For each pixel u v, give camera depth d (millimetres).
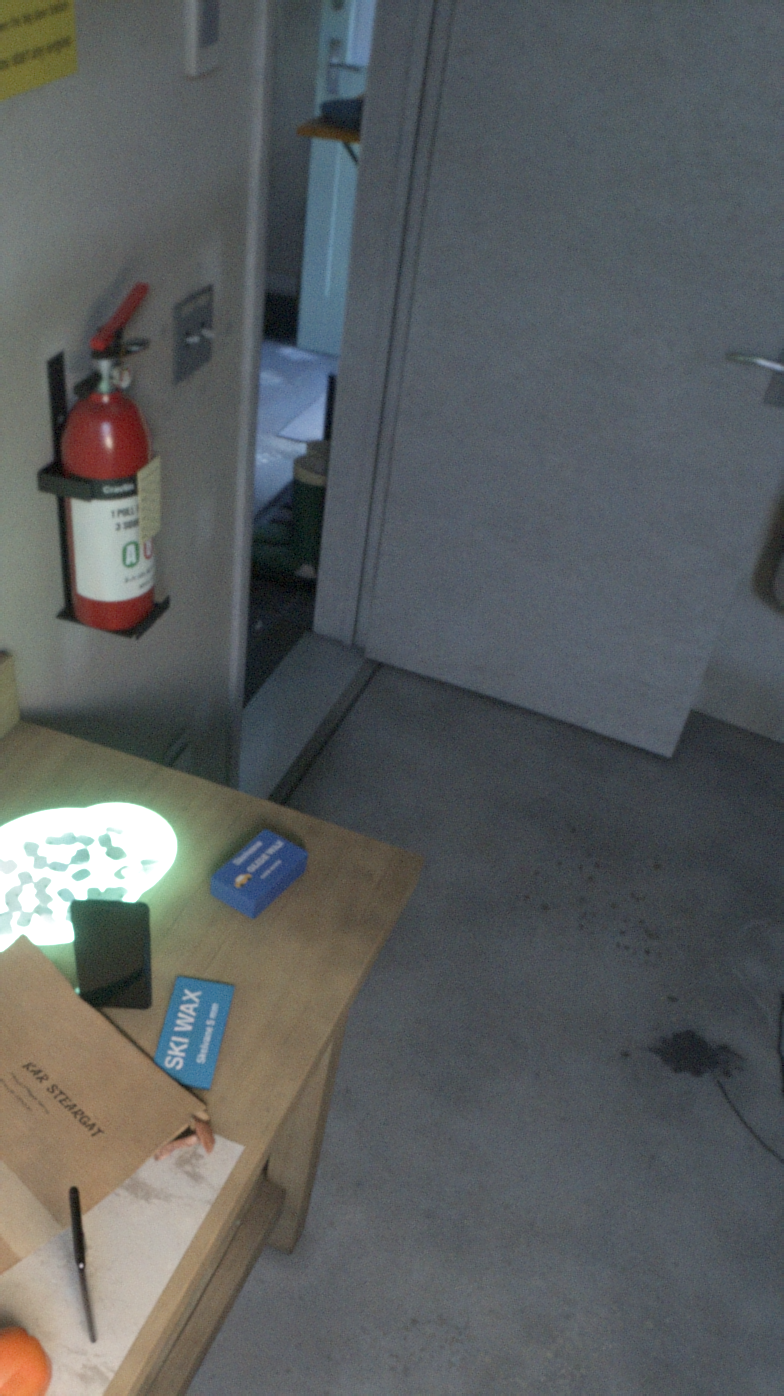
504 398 2224
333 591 2867
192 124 1209
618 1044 2252
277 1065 1142
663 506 2250
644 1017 2291
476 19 1717
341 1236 2017
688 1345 1899
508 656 2734
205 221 1333
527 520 2426
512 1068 2217
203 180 1284
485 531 2496
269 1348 1902
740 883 2512
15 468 1228
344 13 3180
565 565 2470
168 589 1728
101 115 1060
